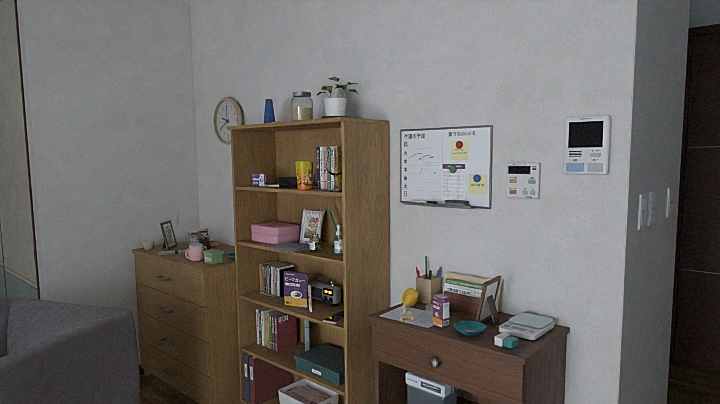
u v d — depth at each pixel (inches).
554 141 67.22
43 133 103.89
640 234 67.56
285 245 93.37
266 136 104.24
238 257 101.02
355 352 82.94
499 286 73.19
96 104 111.15
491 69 72.46
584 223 65.49
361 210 81.78
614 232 63.11
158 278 106.55
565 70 65.47
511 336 61.75
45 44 103.13
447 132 78.11
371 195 83.39
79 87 108.38
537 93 68.22
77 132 108.65
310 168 87.19
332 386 85.28
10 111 114.58
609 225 63.44
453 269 79.74
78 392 70.91
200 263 101.40
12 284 126.78
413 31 81.03
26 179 110.58
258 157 103.08
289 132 102.74
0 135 122.33
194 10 124.60
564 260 67.67
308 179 87.21
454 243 79.20
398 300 87.98
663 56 70.76
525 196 69.92
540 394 62.59
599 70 62.69
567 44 65.02
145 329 117.26
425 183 81.74
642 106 64.09
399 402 78.68
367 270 83.87
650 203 69.55
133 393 80.85
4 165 122.18
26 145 104.85
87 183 110.81
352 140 79.12
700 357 121.71
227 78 117.46
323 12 94.40
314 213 96.16
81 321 79.63
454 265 79.55
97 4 109.98
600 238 64.31
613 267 63.55
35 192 104.18
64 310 82.20
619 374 64.27
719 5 114.78
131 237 118.78
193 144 129.08
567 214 66.88
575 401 68.30
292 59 101.45
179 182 126.89
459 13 75.17
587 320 66.29
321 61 95.87
